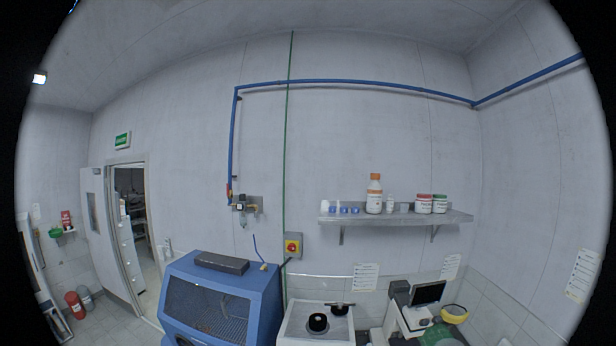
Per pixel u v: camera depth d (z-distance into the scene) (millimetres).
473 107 839
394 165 927
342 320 762
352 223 745
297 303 907
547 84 230
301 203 982
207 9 588
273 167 984
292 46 930
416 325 542
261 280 811
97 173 1098
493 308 533
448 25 607
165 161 1055
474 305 706
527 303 307
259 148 985
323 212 851
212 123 1002
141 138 1075
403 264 953
